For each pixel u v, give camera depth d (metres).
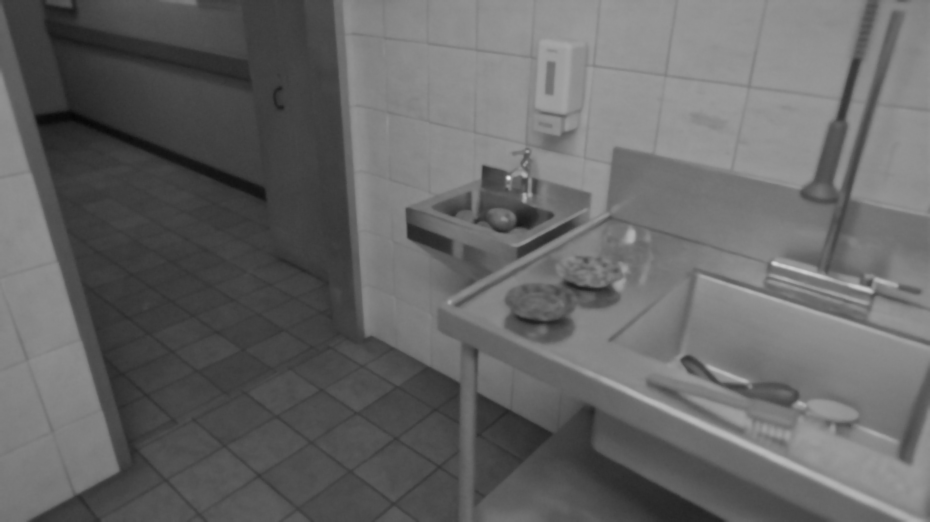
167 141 4.941
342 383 2.482
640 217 1.708
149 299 3.048
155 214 4.016
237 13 3.774
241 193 4.387
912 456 0.998
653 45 1.559
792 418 0.948
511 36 1.817
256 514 1.901
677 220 1.641
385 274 2.580
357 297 2.646
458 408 2.358
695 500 1.179
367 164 2.425
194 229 3.814
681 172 1.592
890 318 1.298
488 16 1.846
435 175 2.204
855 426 1.370
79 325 1.804
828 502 0.875
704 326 1.531
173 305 3.003
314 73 2.326
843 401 1.373
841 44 1.305
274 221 3.377
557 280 1.424
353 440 2.194
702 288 1.502
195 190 4.424
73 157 5.067
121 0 4.673
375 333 2.767
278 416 2.303
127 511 1.902
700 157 1.574
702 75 1.506
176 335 2.769
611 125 1.704
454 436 2.223
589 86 1.709
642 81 1.607
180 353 2.648
